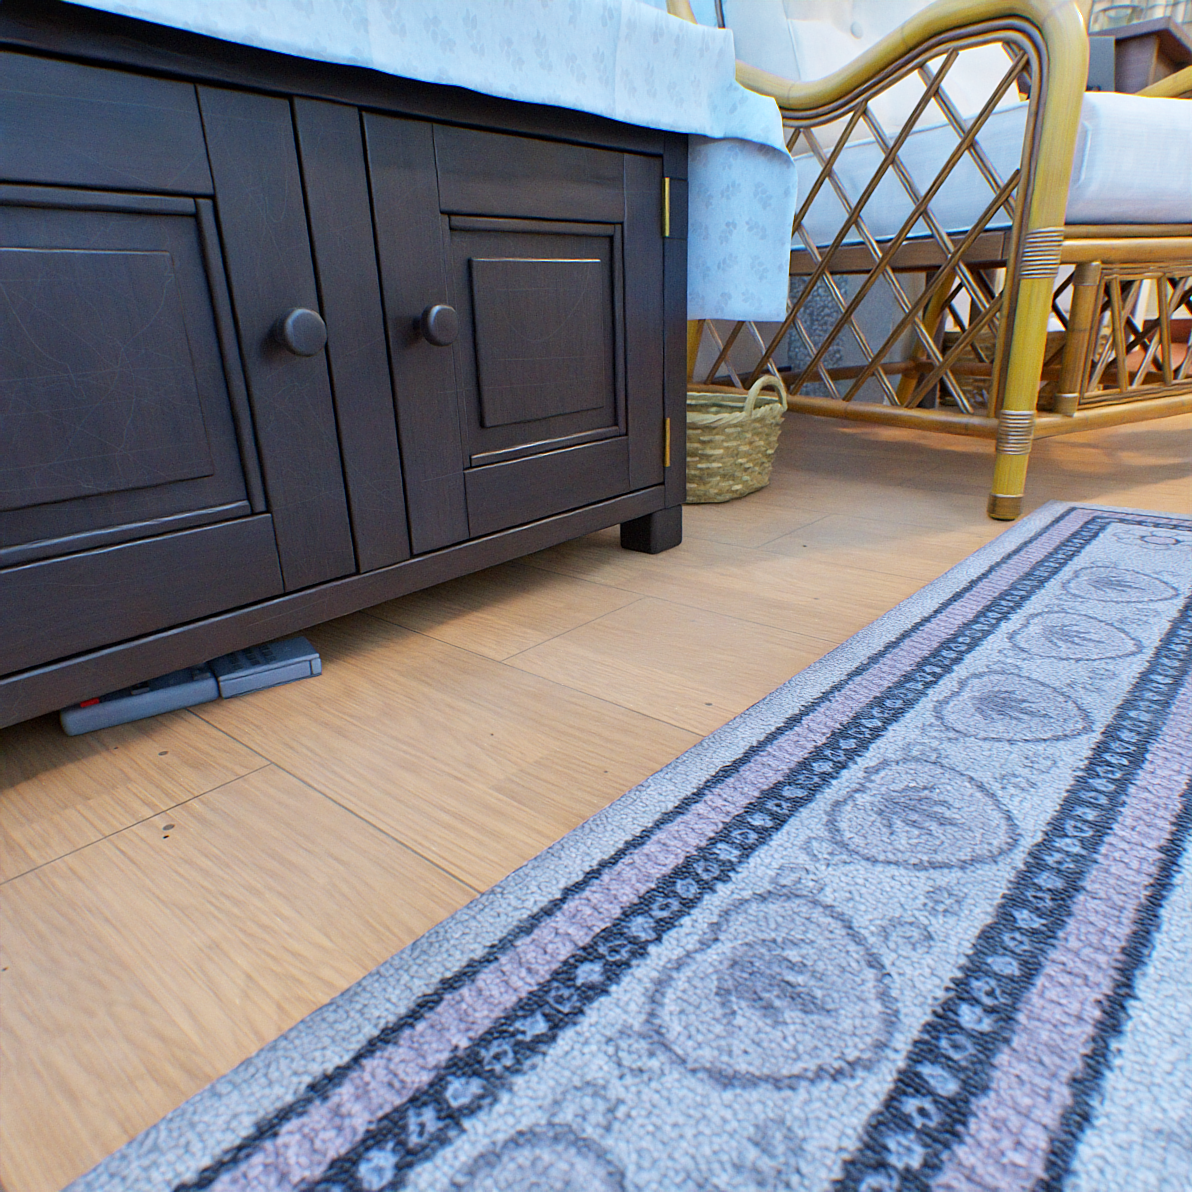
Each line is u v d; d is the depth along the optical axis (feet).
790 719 1.788
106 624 1.654
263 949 1.231
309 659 2.102
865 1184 0.864
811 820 1.446
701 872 1.326
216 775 1.692
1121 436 4.957
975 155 3.160
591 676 2.072
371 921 1.277
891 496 3.753
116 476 1.624
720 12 4.583
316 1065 1.017
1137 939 1.170
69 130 1.456
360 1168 0.896
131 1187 0.889
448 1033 1.053
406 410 2.077
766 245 2.732
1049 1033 1.029
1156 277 3.352
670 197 2.669
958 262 3.298
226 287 1.706
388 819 1.526
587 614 2.480
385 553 2.114
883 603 2.487
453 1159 0.901
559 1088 0.975
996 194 3.116
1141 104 3.043
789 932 1.197
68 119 1.452
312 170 1.783
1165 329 3.461
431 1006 1.093
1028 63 2.933
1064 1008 1.063
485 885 1.346
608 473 2.711
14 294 1.451
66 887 1.382
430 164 1.993
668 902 1.263
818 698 1.876
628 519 2.838
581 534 2.669
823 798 1.507
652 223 2.629
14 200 1.425
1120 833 1.391
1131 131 2.978
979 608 2.366
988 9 2.974
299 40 1.610
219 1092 0.989
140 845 1.481
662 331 2.774
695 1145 0.907
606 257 2.546
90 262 1.524
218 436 1.772
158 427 1.663
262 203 1.719
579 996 1.100
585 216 2.407
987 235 3.240
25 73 1.398
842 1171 0.877
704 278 2.830
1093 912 1.221
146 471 1.663
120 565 1.651
